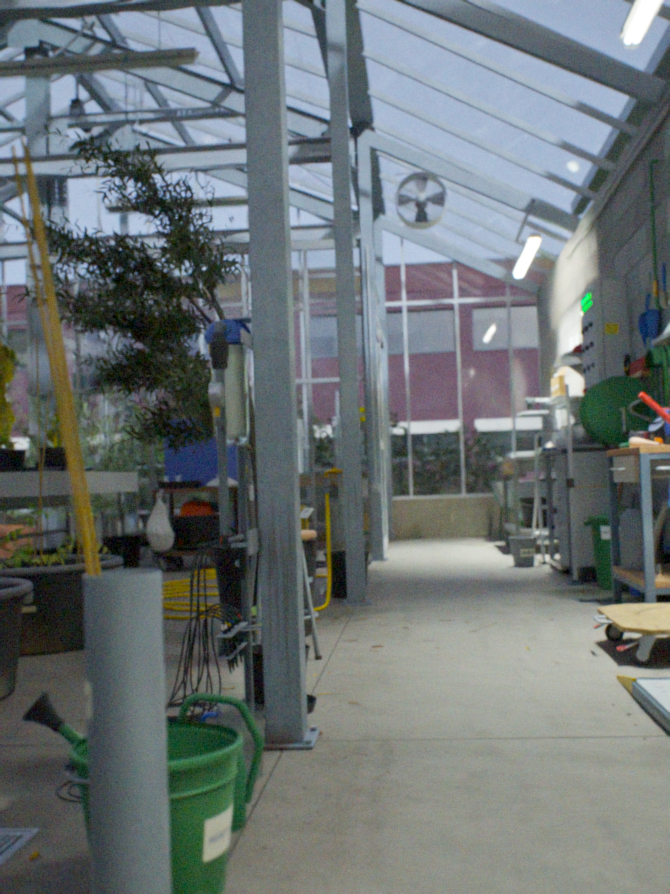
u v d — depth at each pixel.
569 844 1.914
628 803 2.137
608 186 7.152
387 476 11.615
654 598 4.352
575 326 8.998
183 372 4.133
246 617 2.895
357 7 6.588
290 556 2.701
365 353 8.725
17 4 5.779
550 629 4.543
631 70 5.664
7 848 2.020
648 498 4.366
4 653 3.407
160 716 1.435
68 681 3.720
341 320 5.730
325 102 8.859
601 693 3.201
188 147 8.696
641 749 2.545
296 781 2.378
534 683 3.389
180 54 6.141
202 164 8.737
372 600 5.864
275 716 2.692
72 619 4.385
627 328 6.735
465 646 4.172
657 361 5.424
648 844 1.899
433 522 11.674
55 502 6.279
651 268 6.046
